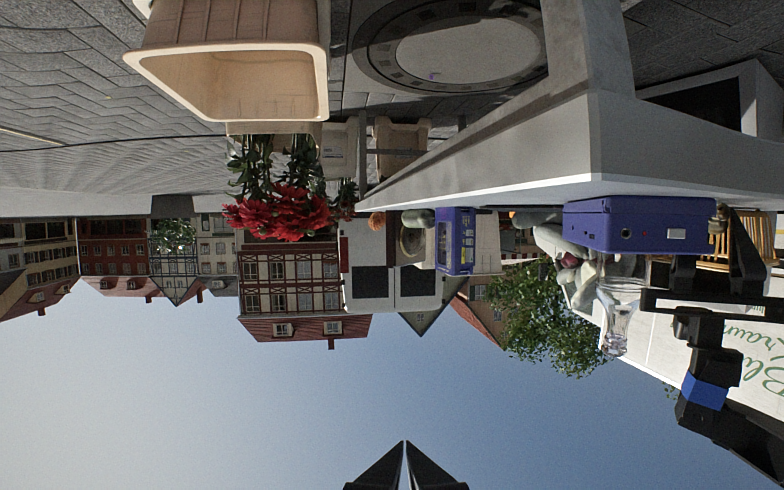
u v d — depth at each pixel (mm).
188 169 3136
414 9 705
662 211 185
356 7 695
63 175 2754
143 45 251
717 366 215
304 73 491
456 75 1103
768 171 141
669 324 3278
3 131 1224
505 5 664
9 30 572
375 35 838
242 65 471
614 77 137
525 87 1180
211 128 1693
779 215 2040
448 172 275
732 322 2447
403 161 1675
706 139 126
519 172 167
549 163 141
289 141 945
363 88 1234
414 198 396
